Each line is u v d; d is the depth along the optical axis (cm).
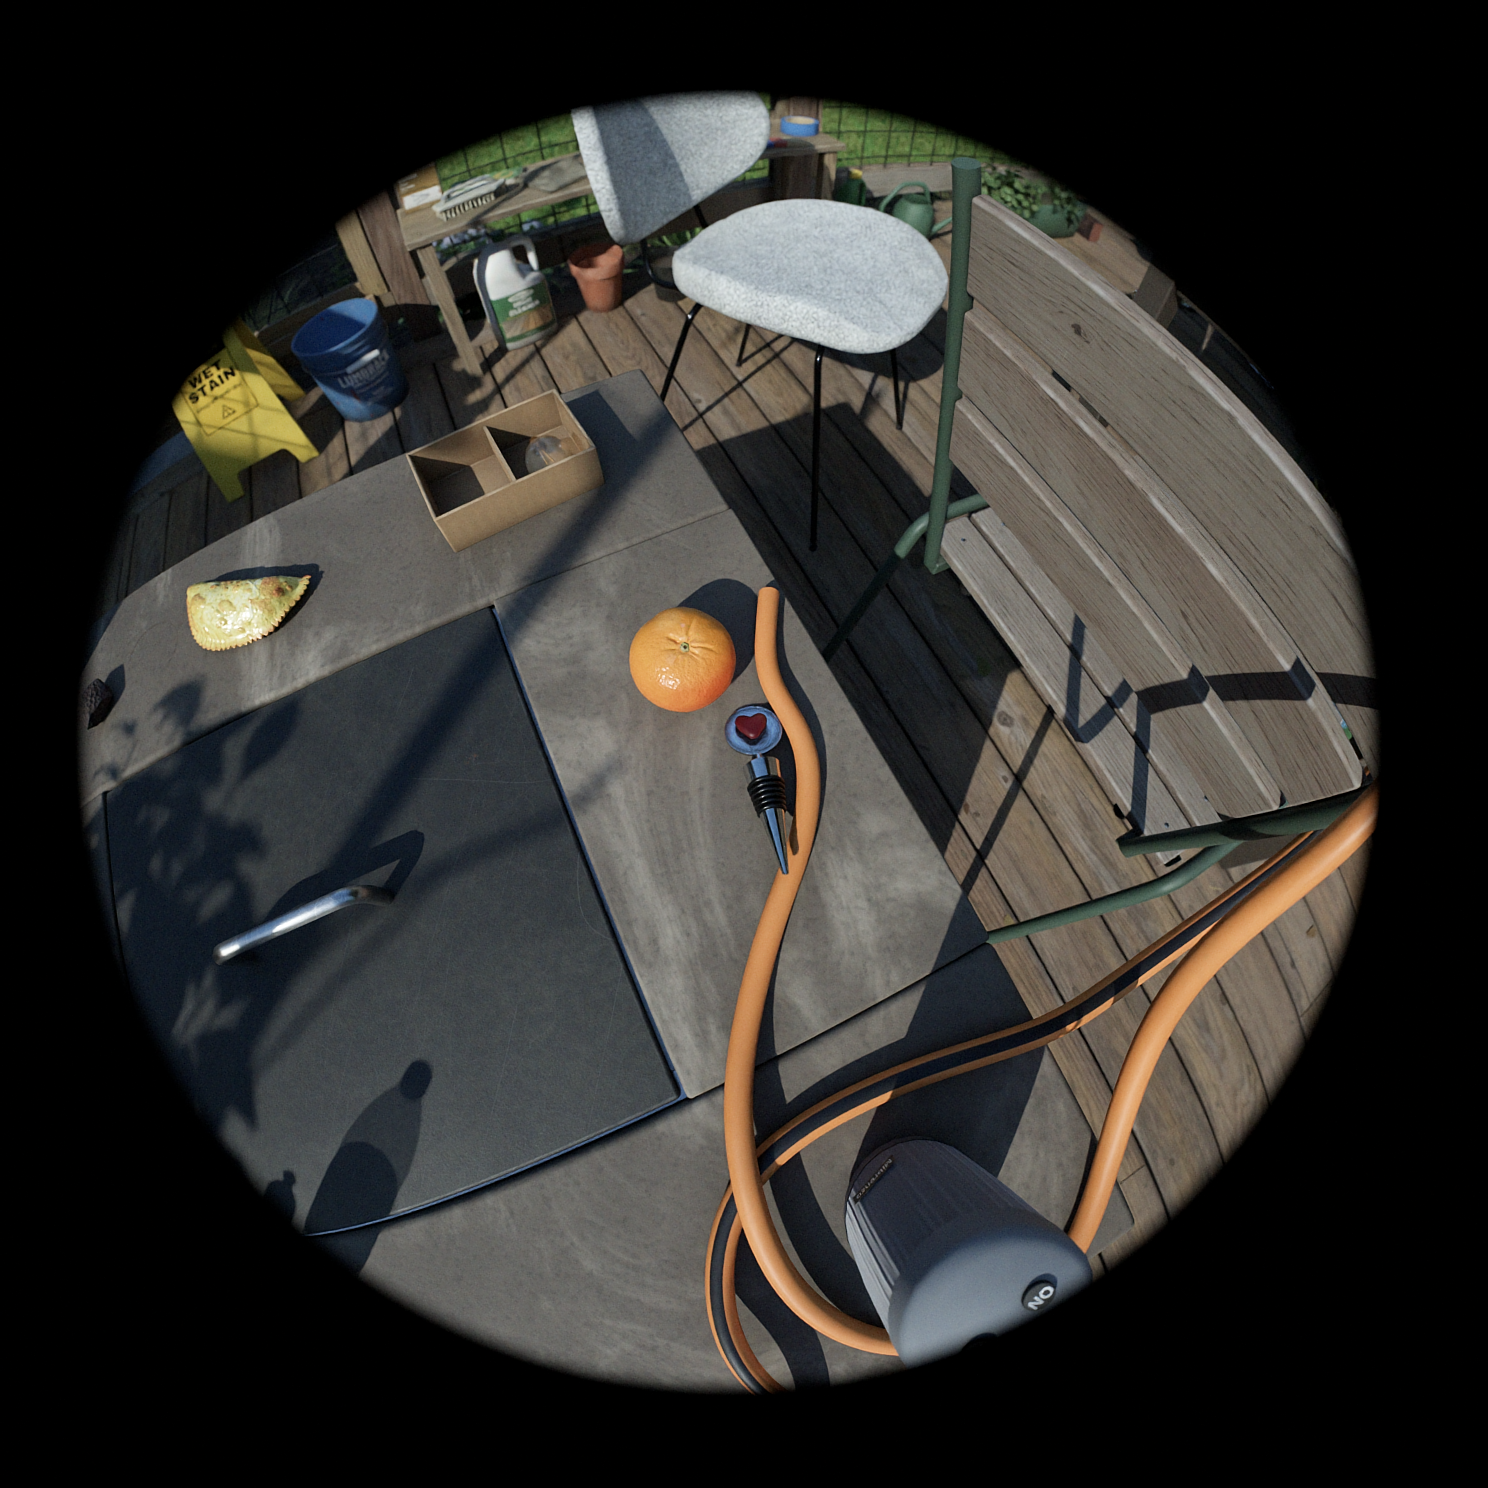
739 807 37.5
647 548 45.1
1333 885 94.4
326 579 44.6
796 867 34.6
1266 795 31.5
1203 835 40.2
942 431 47.2
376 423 139.5
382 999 33.4
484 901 35.6
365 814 37.6
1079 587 41.2
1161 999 26.0
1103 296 23.9
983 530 68.9
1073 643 62.9
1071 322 27.1
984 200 26.9
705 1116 31.1
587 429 50.0
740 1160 27.7
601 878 36.0
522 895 35.7
